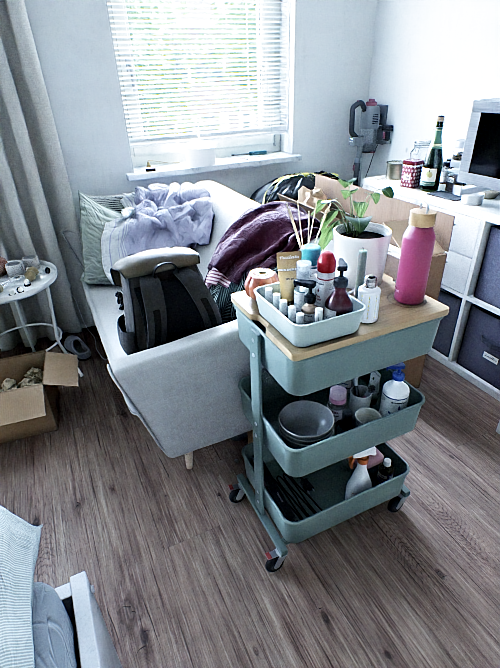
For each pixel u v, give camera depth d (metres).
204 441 1.458
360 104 2.575
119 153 2.288
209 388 1.339
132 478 1.637
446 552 1.351
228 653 1.134
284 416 1.224
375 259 1.122
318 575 1.302
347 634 1.164
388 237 1.108
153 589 1.281
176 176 2.467
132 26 2.118
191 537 1.421
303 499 1.400
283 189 2.487
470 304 2.007
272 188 2.516
